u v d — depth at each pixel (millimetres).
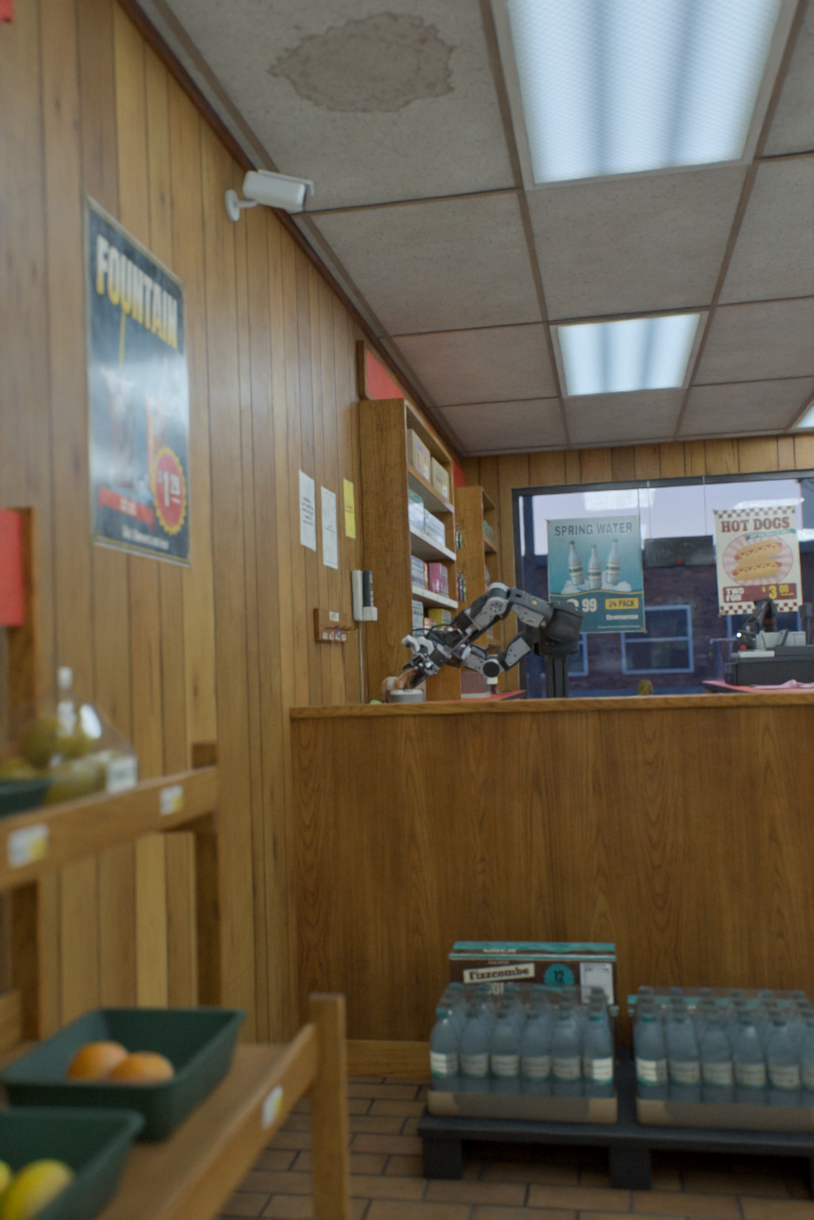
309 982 2993
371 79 2497
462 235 3401
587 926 2866
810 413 6048
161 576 2203
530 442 6588
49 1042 1334
